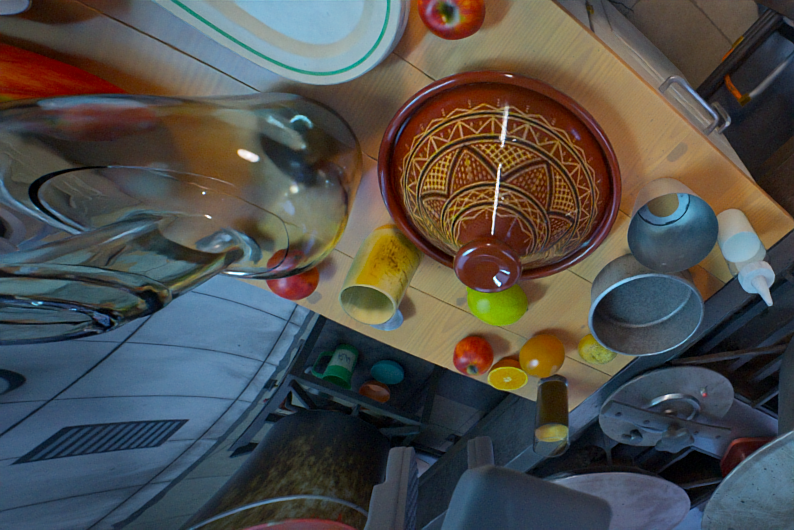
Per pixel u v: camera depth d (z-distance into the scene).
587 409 1.062
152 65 0.488
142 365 1.860
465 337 0.793
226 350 1.874
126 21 0.469
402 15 0.448
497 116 0.493
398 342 0.778
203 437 2.188
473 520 0.064
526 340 0.820
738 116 1.446
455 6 0.435
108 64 0.489
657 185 0.622
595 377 0.914
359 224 0.630
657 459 1.616
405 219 0.585
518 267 0.456
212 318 1.761
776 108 1.448
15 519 2.261
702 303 0.728
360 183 0.593
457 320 0.766
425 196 0.506
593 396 1.035
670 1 1.320
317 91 0.512
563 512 0.070
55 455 2.078
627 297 0.786
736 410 1.159
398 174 0.530
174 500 2.435
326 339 1.710
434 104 0.497
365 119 0.543
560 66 0.543
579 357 0.870
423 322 0.758
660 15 1.340
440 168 0.488
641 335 0.816
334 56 0.450
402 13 0.446
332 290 0.691
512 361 0.822
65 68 0.473
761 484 0.493
